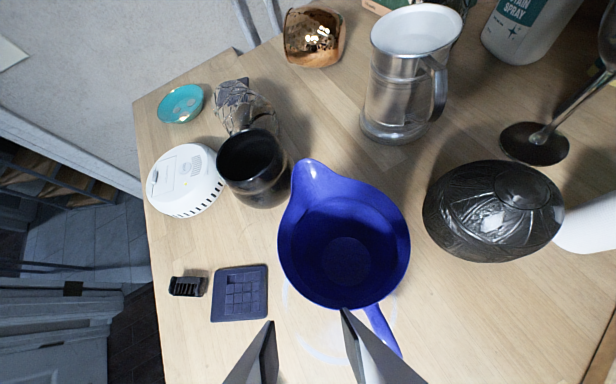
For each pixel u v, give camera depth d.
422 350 0.206
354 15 0.458
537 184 0.154
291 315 0.245
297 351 0.229
